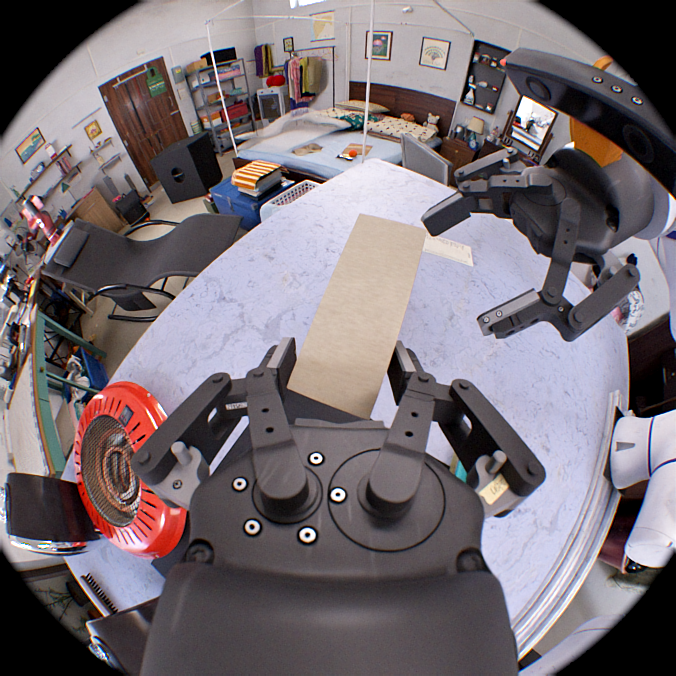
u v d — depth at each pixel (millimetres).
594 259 71
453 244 513
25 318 533
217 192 1452
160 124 1596
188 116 1828
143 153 1735
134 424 255
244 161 1597
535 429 330
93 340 1295
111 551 195
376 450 63
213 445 79
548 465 296
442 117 1598
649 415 522
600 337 412
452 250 503
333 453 62
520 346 401
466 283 462
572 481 270
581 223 67
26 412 299
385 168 680
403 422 66
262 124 2639
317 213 552
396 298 118
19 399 310
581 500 244
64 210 1103
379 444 65
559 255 75
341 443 66
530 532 242
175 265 1014
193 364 386
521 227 106
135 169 1812
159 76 922
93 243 945
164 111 1473
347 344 116
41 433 301
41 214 606
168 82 1116
